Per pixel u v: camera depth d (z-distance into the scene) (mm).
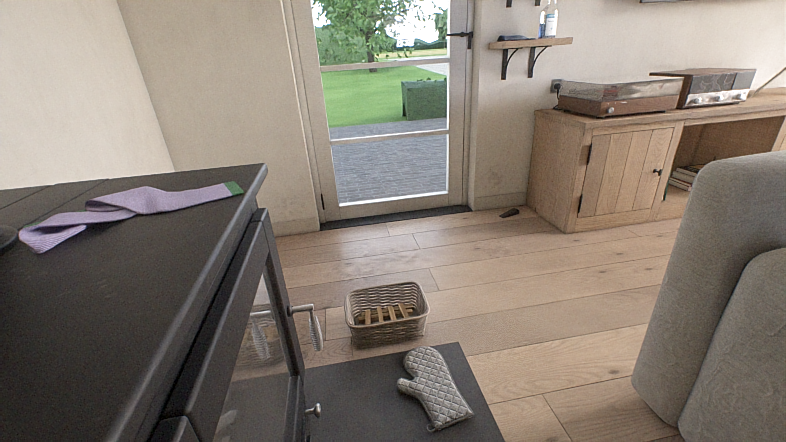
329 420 1031
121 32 1554
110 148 1376
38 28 1102
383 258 1835
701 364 810
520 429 977
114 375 222
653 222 2011
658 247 1772
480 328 1337
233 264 473
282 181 2010
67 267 349
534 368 1158
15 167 963
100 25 1413
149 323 265
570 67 2016
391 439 970
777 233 726
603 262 1682
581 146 1734
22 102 1011
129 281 319
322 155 2086
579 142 1741
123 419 196
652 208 1975
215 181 576
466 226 2107
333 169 2133
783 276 627
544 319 1360
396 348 1272
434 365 1154
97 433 187
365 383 1140
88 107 1282
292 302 1549
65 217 426
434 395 1054
